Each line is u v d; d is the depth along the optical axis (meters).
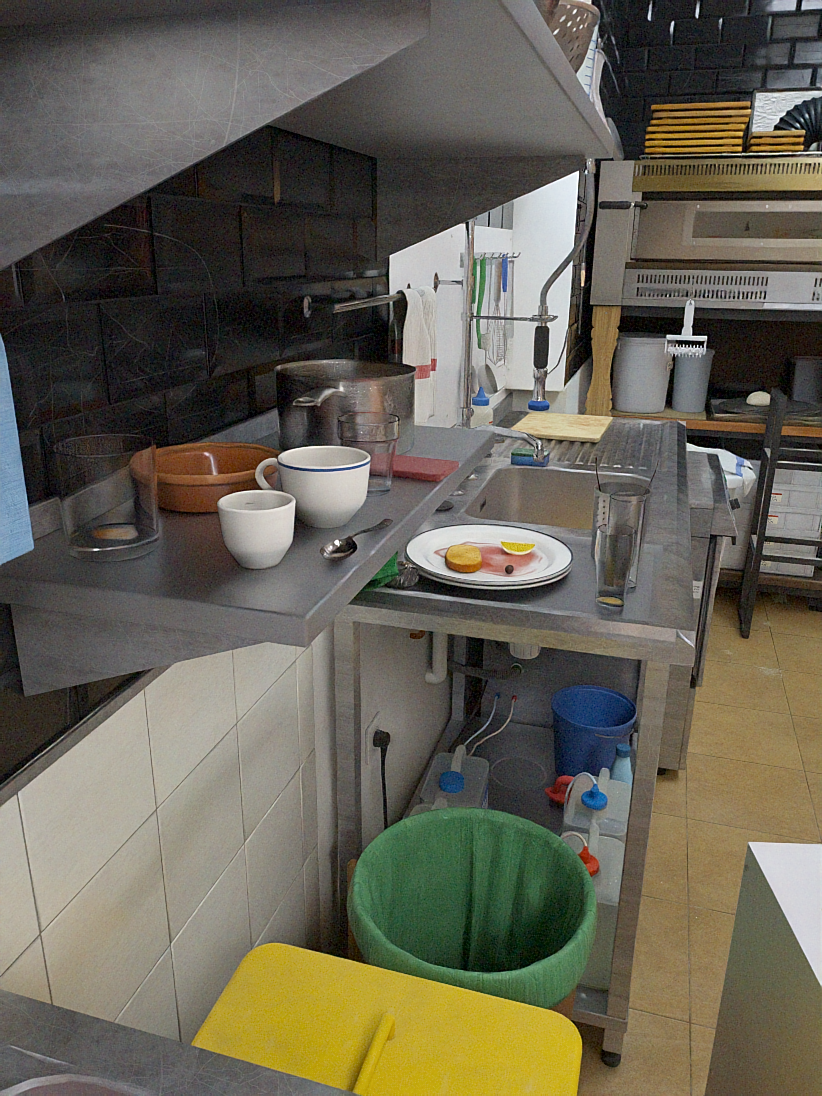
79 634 0.723
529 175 1.424
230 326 1.057
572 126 1.067
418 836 1.396
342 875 1.635
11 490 0.494
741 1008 0.922
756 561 3.253
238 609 0.610
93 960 0.915
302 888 1.517
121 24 0.580
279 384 1.046
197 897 1.132
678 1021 1.690
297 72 0.557
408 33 0.531
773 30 3.659
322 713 1.521
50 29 0.596
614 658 2.373
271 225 1.133
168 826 1.039
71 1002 0.885
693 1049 1.631
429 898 1.441
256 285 1.119
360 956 1.555
